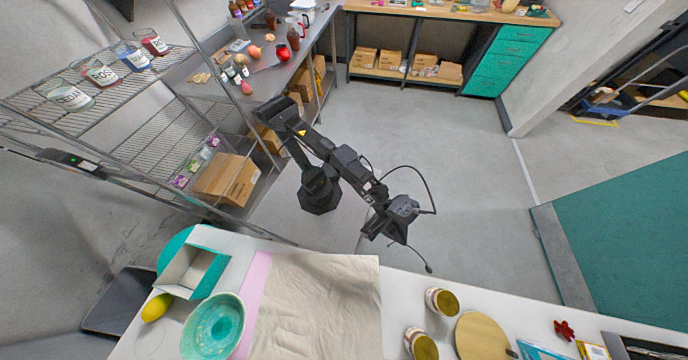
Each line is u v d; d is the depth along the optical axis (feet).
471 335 1.510
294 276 1.789
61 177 2.432
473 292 1.733
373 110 7.683
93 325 2.797
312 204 2.475
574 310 1.665
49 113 2.256
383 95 8.255
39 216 2.319
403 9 5.897
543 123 7.332
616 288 3.298
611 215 3.537
